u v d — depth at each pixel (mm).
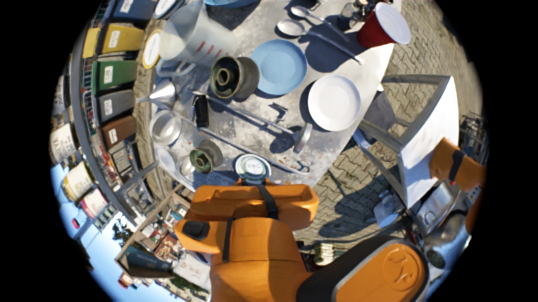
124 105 1114
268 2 154
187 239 75
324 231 1692
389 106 607
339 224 1563
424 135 183
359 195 1263
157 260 468
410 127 227
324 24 162
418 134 191
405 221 1116
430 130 168
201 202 147
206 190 177
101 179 83
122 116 1236
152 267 372
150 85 1138
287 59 212
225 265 56
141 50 885
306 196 173
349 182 1209
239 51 219
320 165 300
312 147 284
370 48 153
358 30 141
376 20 72
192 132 329
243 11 171
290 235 97
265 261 59
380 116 657
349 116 230
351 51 176
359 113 229
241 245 72
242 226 92
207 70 247
